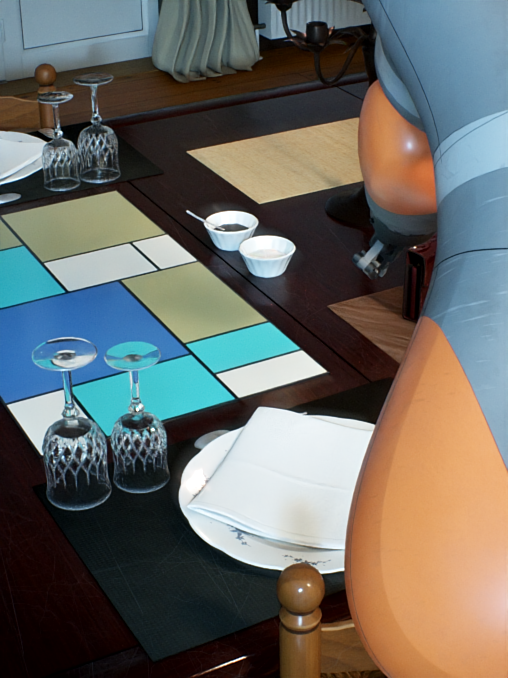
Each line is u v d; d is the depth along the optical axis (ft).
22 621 3.781
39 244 6.116
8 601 3.862
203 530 4.034
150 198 6.610
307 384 4.968
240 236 5.975
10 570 3.993
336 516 4.120
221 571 3.971
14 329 5.371
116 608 3.823
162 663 3.622
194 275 5.798
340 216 6.324
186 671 3.593
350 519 2.186
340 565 3.874
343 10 17.319
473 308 2.143
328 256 5.973
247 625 3.752
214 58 16.453
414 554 2.019
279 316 5.460
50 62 16.635
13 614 3.809
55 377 5.021
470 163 2.269
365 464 2.194
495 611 1.956
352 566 2.134
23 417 4.767
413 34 2.383
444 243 2.302
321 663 3.608
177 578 3.943
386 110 3.594
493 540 1.970
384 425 2.181
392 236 4.283
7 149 7.094
